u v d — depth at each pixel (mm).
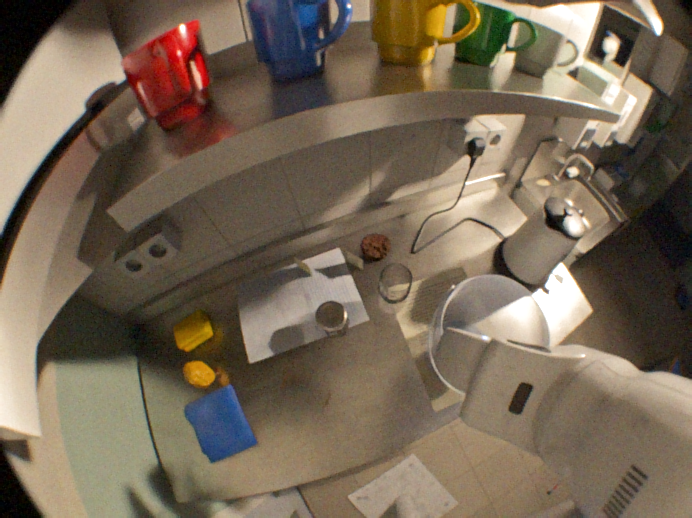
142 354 475
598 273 1651
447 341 225
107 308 409
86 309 330
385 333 535
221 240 483
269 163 392
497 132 480
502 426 127
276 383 477
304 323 541
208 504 413
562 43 175
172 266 458
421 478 1038
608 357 103
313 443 422
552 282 597
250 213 466
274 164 399
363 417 452
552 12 222
